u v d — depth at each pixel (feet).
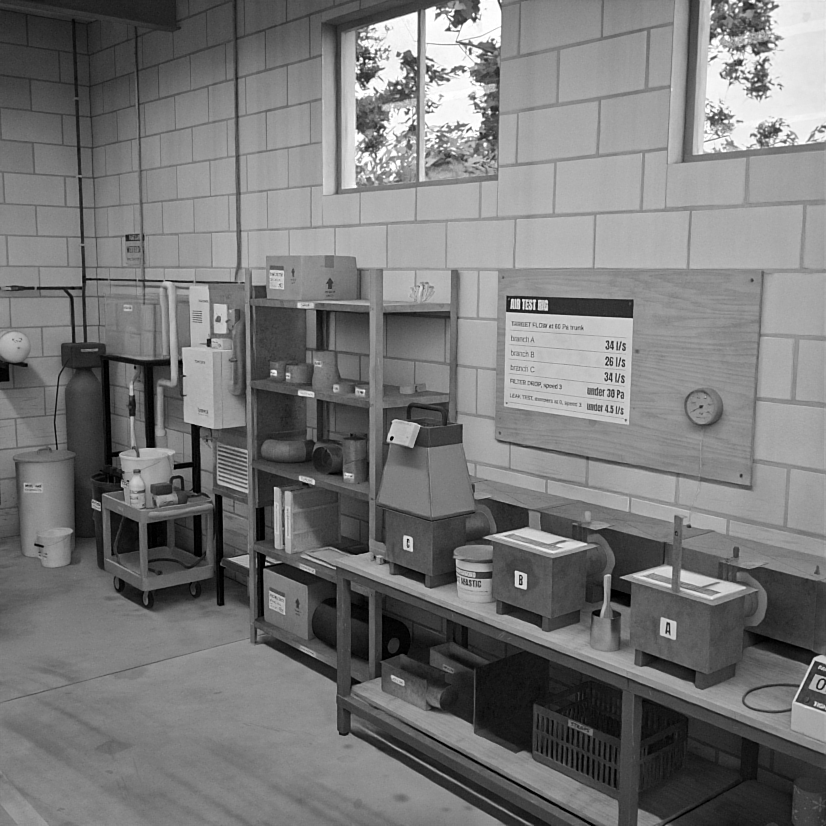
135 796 11.521
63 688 14.457
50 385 22.735
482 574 11.064
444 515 11.452
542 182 12.609
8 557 20.960
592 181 12.005
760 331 10.497
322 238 16.298
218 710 13.757
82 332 23.058
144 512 17.259
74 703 13.962
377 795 11.564
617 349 11.851
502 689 12.072
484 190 13.400
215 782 11.838
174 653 15.780
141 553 17.377
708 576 9.396
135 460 17.995
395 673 12.764
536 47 12.500
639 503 11.877
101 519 19.845
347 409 16.164
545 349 12.716
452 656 13.580
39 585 19.125
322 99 15.986
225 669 15.161
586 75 11.947
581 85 12.015
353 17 15.510
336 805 11.345
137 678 14.816
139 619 17.299
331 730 13.179
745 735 8.418
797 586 9.343
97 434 22.306
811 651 9.801
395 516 11.955
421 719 12.176
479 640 14.219
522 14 12.629
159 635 16.550
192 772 12.069
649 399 11.564
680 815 10.185
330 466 15.353
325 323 16.339
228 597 18.477
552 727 11.349
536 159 12.653
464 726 11.998
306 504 15.514
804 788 10.073
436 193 14.122
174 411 20.778
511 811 11.246
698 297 10.957
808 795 9.780
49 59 21.933
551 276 12.541
